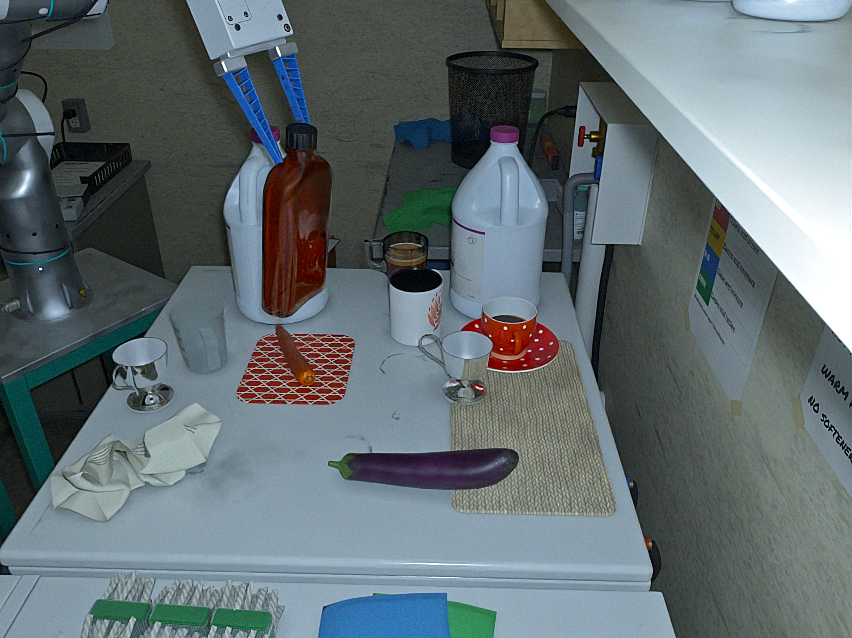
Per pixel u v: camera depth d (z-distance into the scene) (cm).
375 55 242.2
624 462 138.2
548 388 101.4
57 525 79.5
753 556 81.5
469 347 100.0
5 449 235.8
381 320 117.9
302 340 112.0
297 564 75.9
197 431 88.3
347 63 243.7
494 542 78.0
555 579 76.2
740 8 54.3
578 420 95.4
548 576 75.9
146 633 64.5
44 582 73.0
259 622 63.6
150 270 265.5
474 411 96.8
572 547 77.6
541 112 250.8
